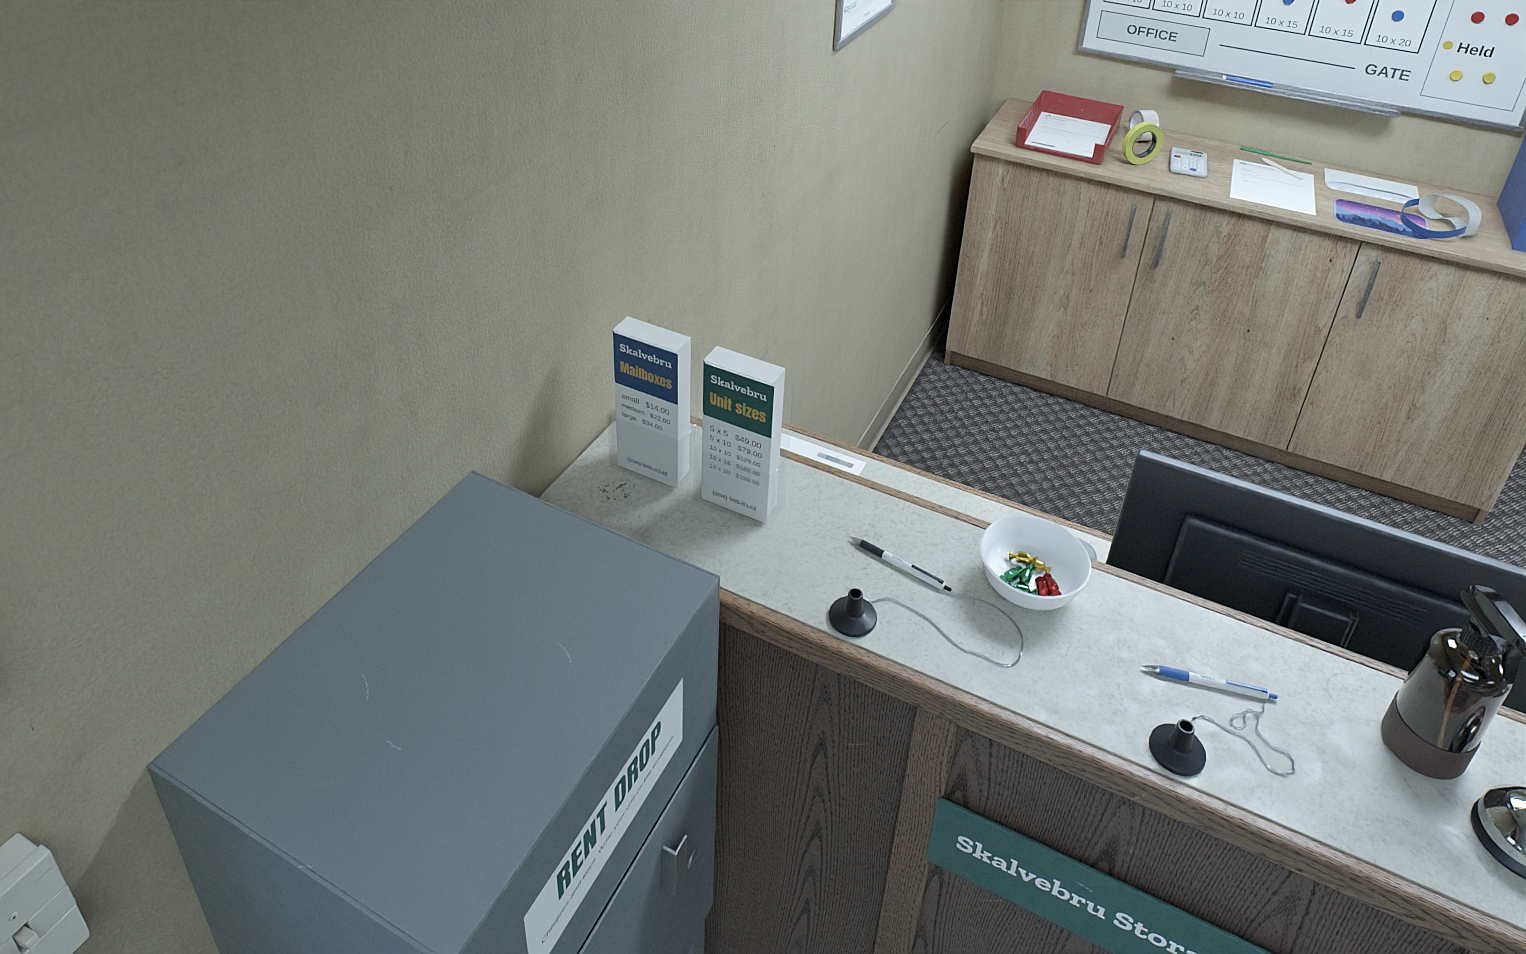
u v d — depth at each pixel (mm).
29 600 729
